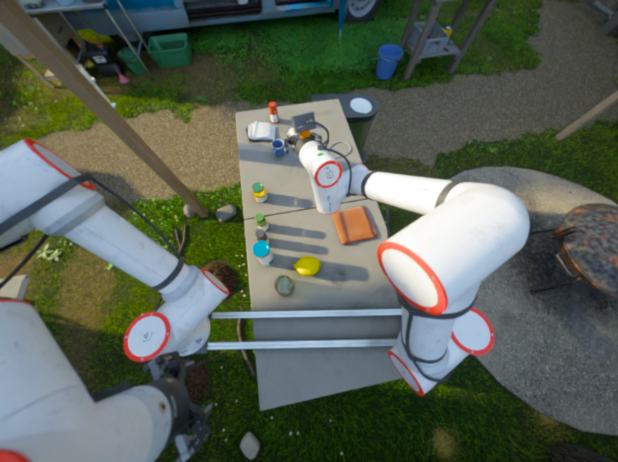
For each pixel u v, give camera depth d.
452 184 0.377
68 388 0.166
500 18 3.193
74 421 0.153
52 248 1.793
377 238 0.896
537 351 1.471
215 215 1.909
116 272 1.709
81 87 0.831
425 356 0.447
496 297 1.614
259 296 0.806
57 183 0.374
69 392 0.165
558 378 1.409
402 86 2.599
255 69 2.747
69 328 1.548
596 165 2.107
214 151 2.205
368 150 2.199
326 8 2.840
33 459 0.121
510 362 1.446
